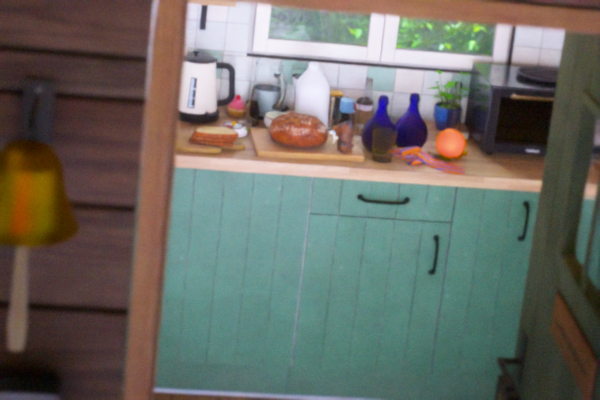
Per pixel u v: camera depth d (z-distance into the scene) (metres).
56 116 1.809
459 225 4.675
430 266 4.697
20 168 1.665
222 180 4.552
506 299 4.754
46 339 1.876
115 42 1.796
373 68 5.132
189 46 5.041
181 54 1.886
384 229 4.650
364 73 5.133
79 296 1.867
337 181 4.595
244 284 4.640
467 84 5.185
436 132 5.049
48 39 1.786
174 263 4.598
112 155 1.829
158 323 1.968
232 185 4.559
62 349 1.881
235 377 4.782
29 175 1.664
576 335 2.573
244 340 4.685
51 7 1.777
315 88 4.803
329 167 4.539
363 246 4.656
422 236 4.670
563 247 2.758
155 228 1.858
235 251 4.611
